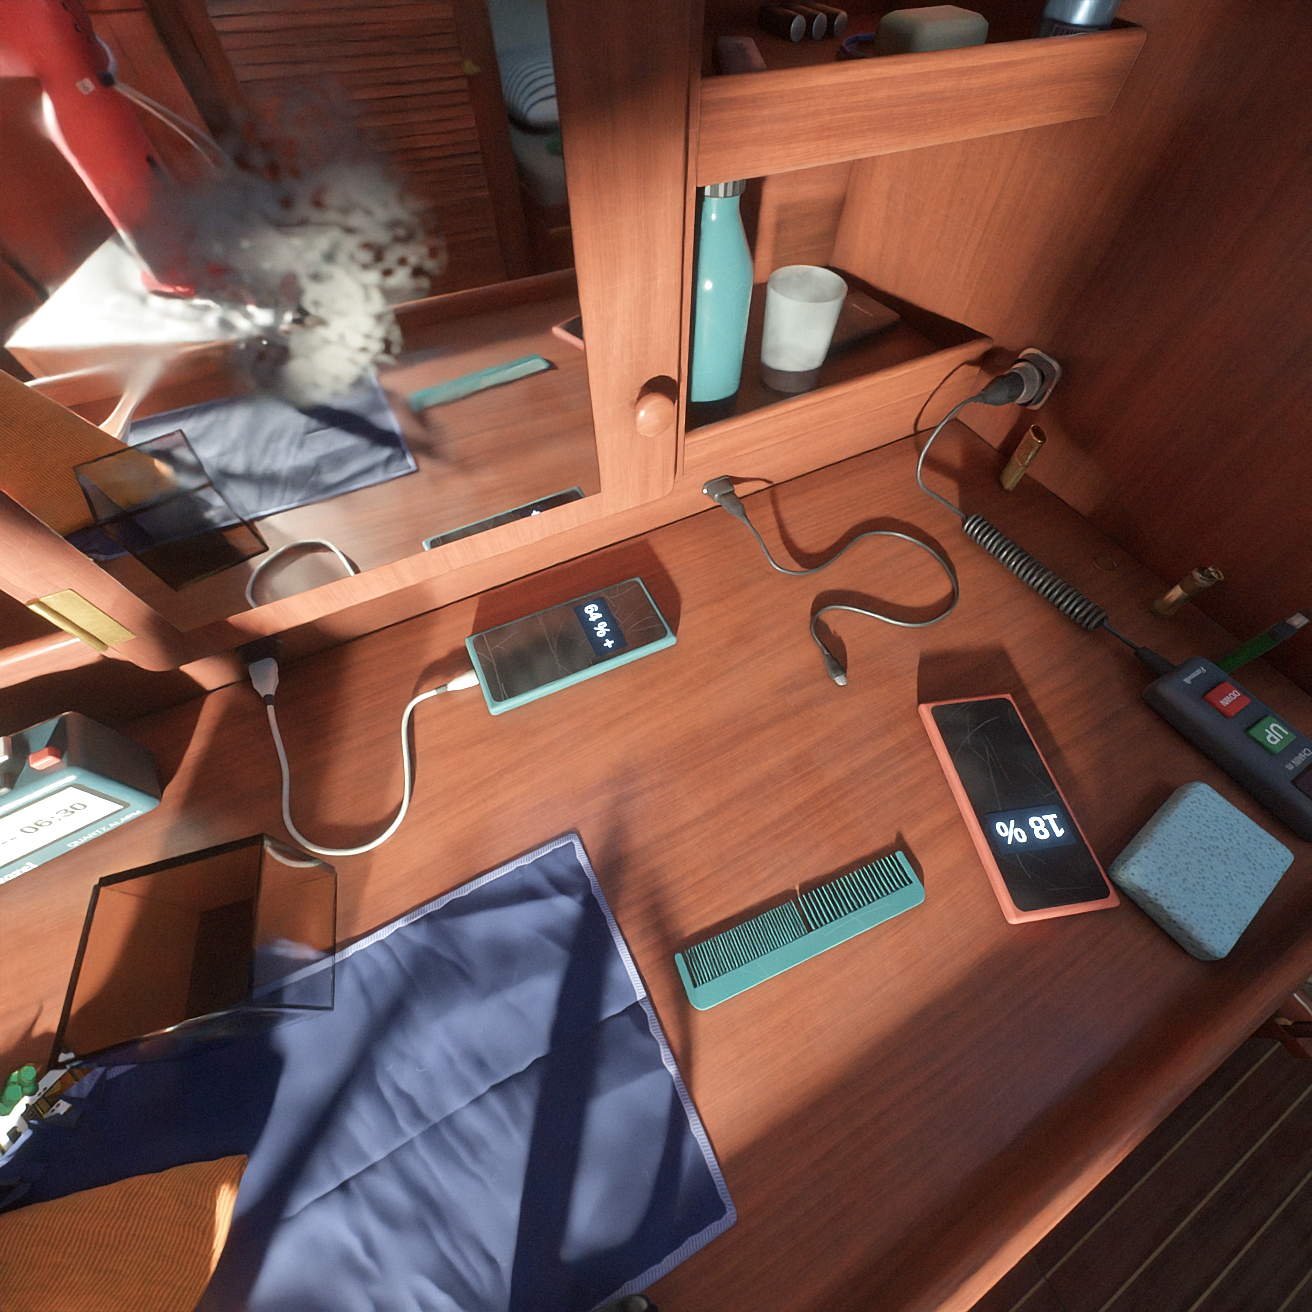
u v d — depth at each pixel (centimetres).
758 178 57.7
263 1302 24.9
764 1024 31.1
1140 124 39.8
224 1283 25.2
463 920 33.4
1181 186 39.2
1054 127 44.2
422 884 34.5
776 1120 28.9
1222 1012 30.2
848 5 50.1
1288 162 34.6
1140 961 33.3
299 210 22.4
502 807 37.2
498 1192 27.1
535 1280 25.5
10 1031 30.0
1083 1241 84.3
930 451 58.6
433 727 40.1
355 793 37.4
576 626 44.1
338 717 40.3
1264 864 34.5
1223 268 38.9
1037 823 36.6
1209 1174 88.8
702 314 42.8
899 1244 26.5
